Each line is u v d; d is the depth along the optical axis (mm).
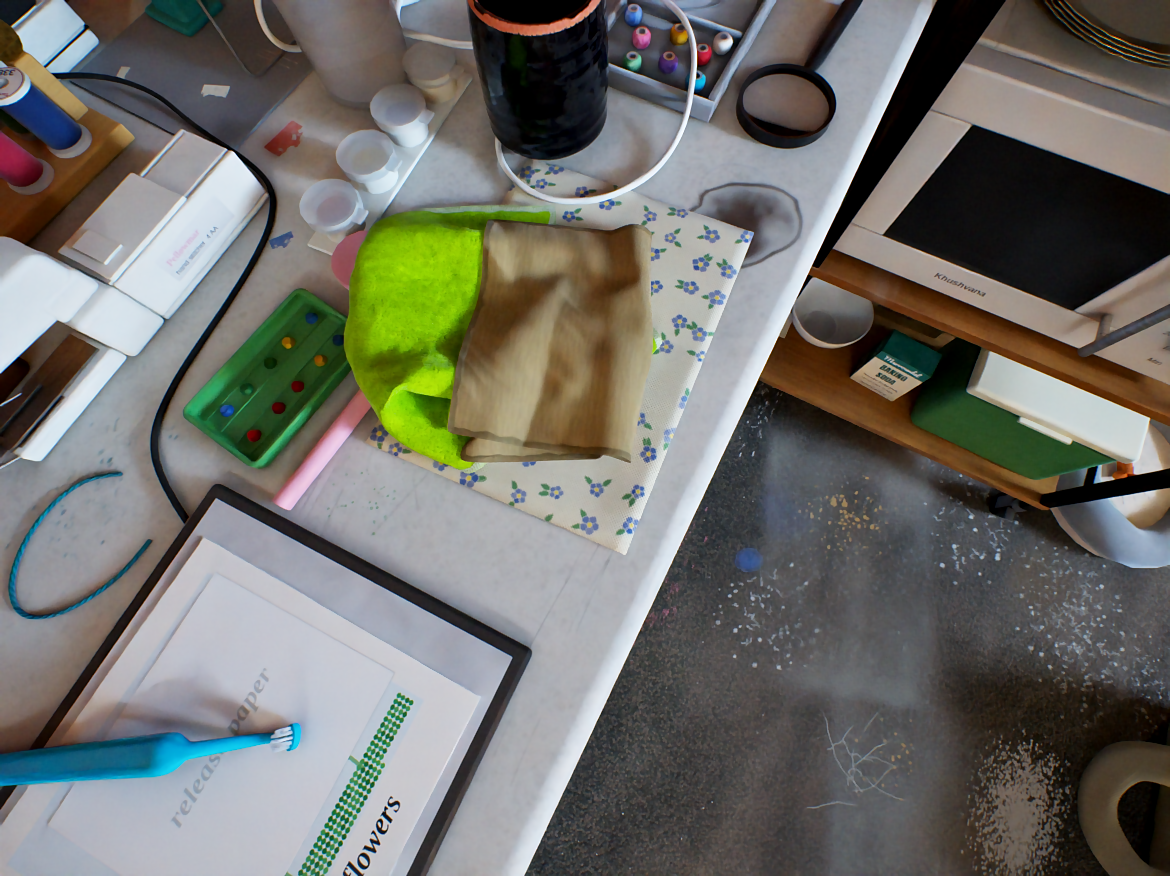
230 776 229
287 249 318
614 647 251
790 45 359
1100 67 409
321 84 356
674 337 295
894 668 923
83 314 265
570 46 258
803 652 932
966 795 865
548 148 310
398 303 277
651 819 862
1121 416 743
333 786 228
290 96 353
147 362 297
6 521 272
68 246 273
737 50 343
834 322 978
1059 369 609
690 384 286
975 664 922
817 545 986
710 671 926
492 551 264
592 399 272
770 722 901
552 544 264
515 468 274
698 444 278
